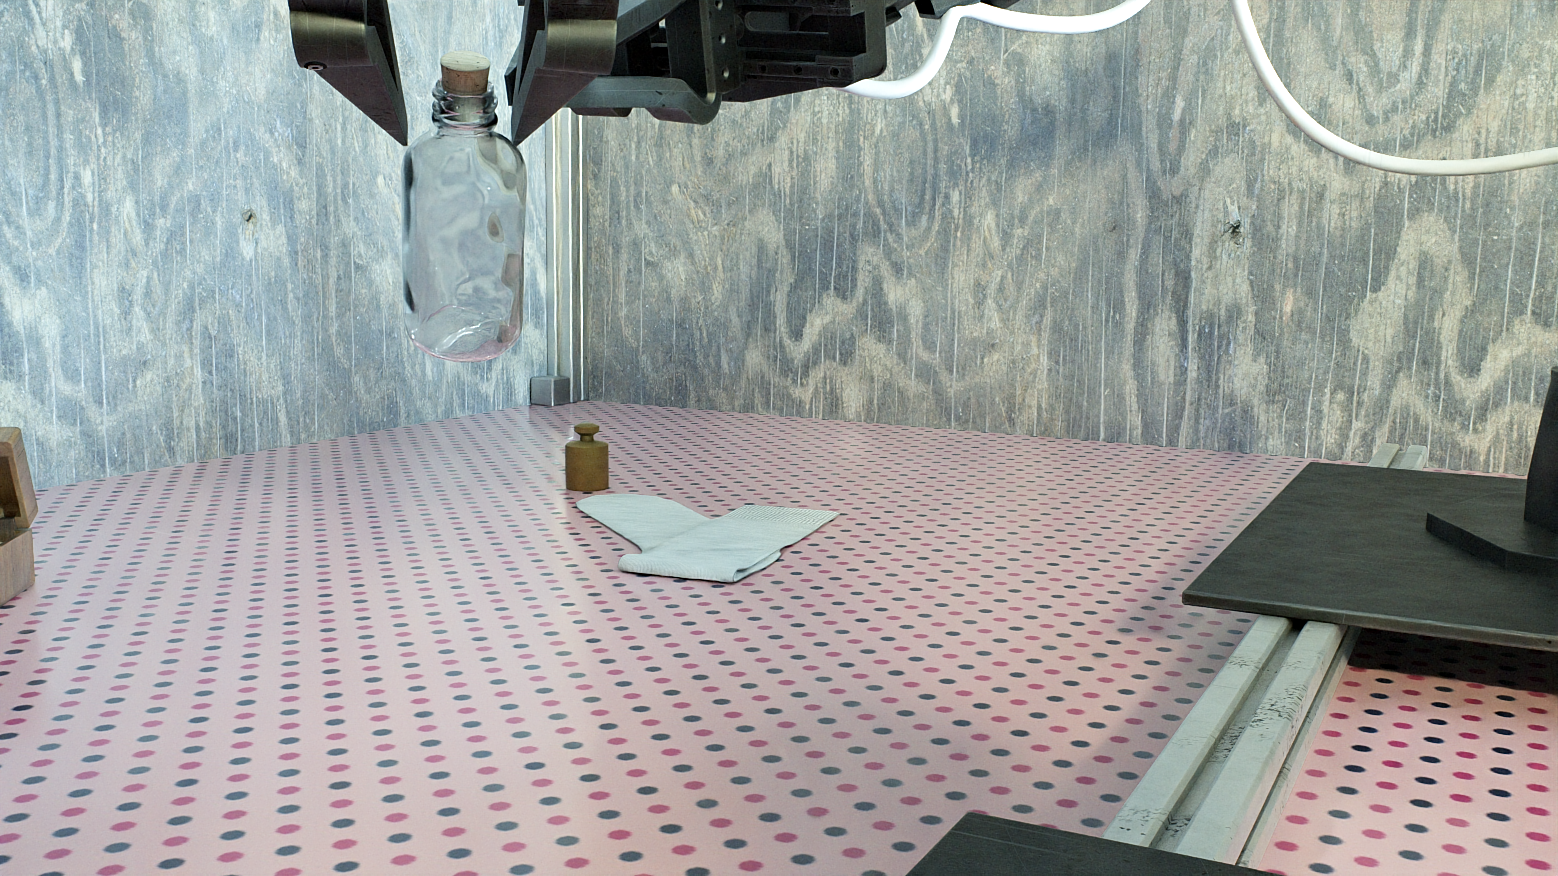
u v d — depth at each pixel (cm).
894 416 134.1
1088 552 82.9
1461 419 112.5
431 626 66.2
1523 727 54.6
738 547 81.0
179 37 105.0
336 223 120.1
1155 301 122.1
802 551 82.2
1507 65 108.2
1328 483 85.1
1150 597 73.0
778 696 57.1
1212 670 61.1
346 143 120.4
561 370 147.6
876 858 42.6
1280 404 118.5
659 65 55.1
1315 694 54.2
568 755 50.5
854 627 66.9
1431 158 111.3
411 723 53.5
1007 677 59.8
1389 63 111.8
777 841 43.7
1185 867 33.9
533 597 71.5
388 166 125.0
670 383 144.6
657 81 50.3
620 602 70.7
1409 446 104.8
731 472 107.7
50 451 98.3
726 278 140.3
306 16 38.9
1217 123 118.1
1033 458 115.9
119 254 101.9
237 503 93.8
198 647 62.5
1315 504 78.6
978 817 36.6
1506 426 111.2
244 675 58.8
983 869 33.6
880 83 61.1
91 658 60.8
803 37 53.8
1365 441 115.9
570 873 41.4
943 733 53.2
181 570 76.0
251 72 111.0
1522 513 72.1
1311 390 117.3
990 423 130.0
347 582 73.9
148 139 103.3
